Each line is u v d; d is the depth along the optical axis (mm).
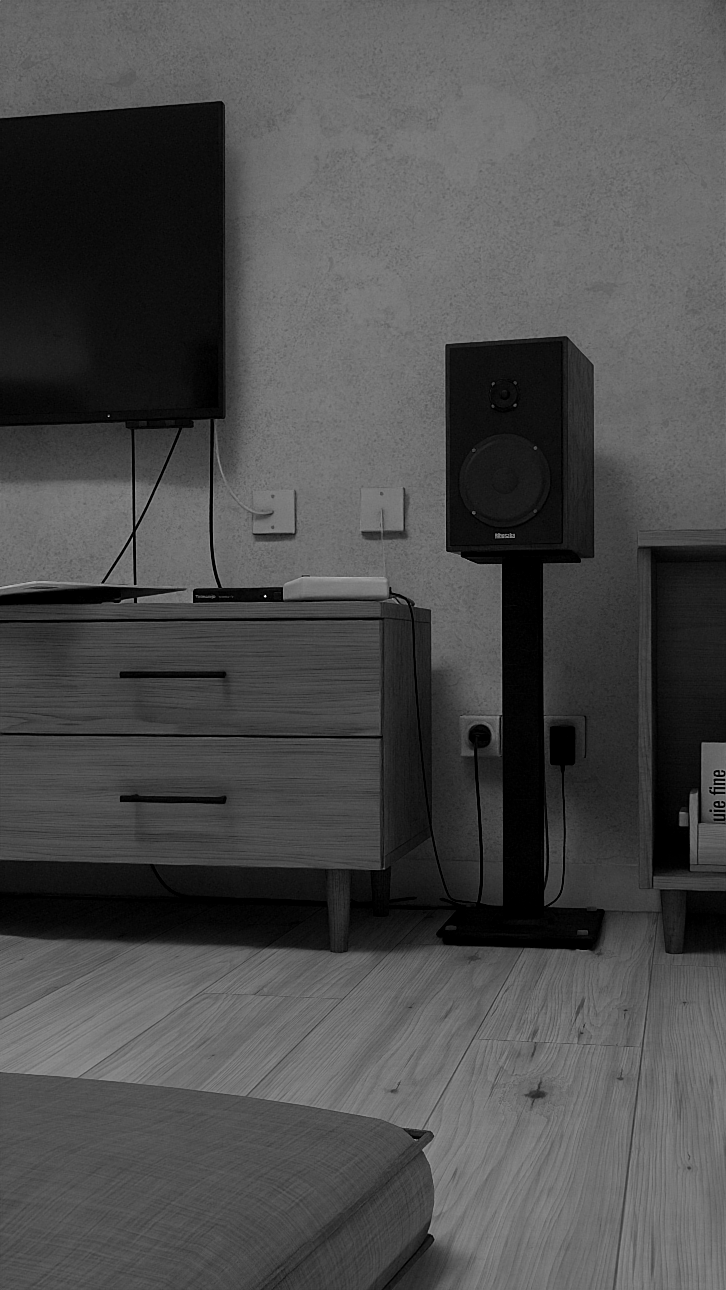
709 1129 1439
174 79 2844
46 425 2890
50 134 2787
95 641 2316
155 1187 933
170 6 2847
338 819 2237
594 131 2686
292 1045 1751
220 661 2276
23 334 2795
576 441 2384
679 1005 1946
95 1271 833
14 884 2882
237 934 2445
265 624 2262
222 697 2275
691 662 2618
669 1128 1443
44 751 2331
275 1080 1608
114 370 2759
